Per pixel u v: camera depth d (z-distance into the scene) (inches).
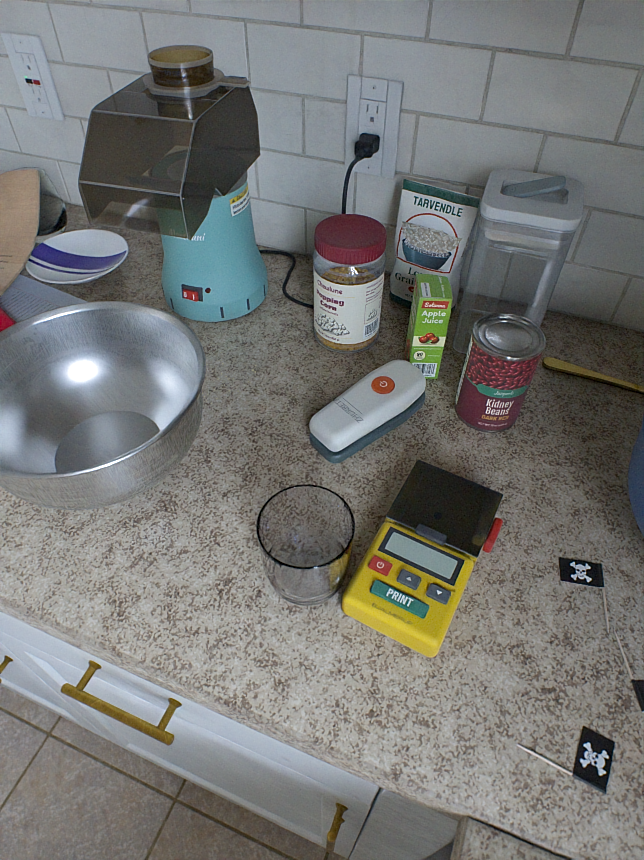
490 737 16.99
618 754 16.66
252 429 25.30
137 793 46.29
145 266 34.08
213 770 35.19
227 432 25.17
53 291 32.30
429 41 24.49
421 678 18.15
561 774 16.32
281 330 30.02
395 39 24.90
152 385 25.88
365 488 23.17
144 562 20.85
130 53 29.94
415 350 26.25
